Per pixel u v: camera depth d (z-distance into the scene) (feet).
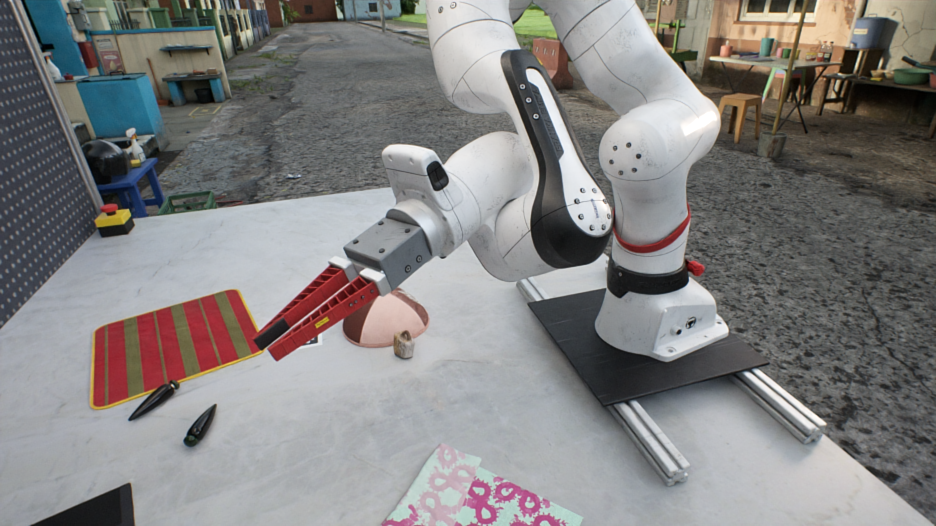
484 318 3.229
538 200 1.685
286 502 2.067
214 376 2.801
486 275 3.741
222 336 3.129
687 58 23.102
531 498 2.040
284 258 4.113
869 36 18.377
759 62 17.036
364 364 2.852
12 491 2.160
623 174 2.110
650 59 2.218
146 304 3.528
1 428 2.497
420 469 2.192
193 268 4.005
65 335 3.214
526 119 1.753
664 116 2.070
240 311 3.384
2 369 2.921
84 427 2.484
